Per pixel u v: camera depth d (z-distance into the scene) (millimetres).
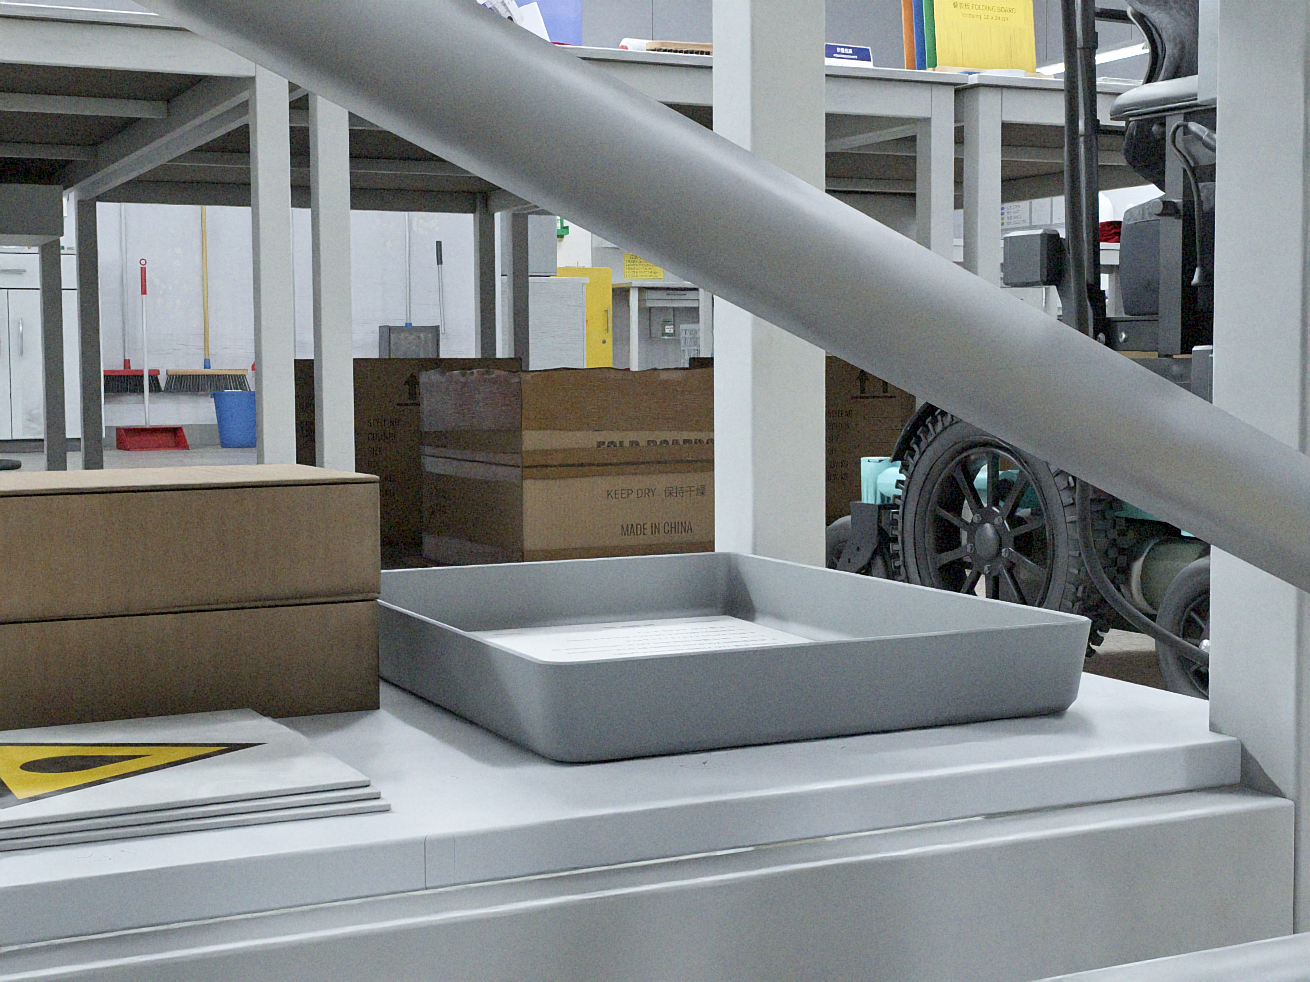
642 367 12972
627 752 706
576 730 694
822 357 1113
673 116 369
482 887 604
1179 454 422
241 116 3361
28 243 4884
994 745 733
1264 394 725
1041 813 698
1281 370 716
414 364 4038
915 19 4045
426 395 3562
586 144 356
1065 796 707
